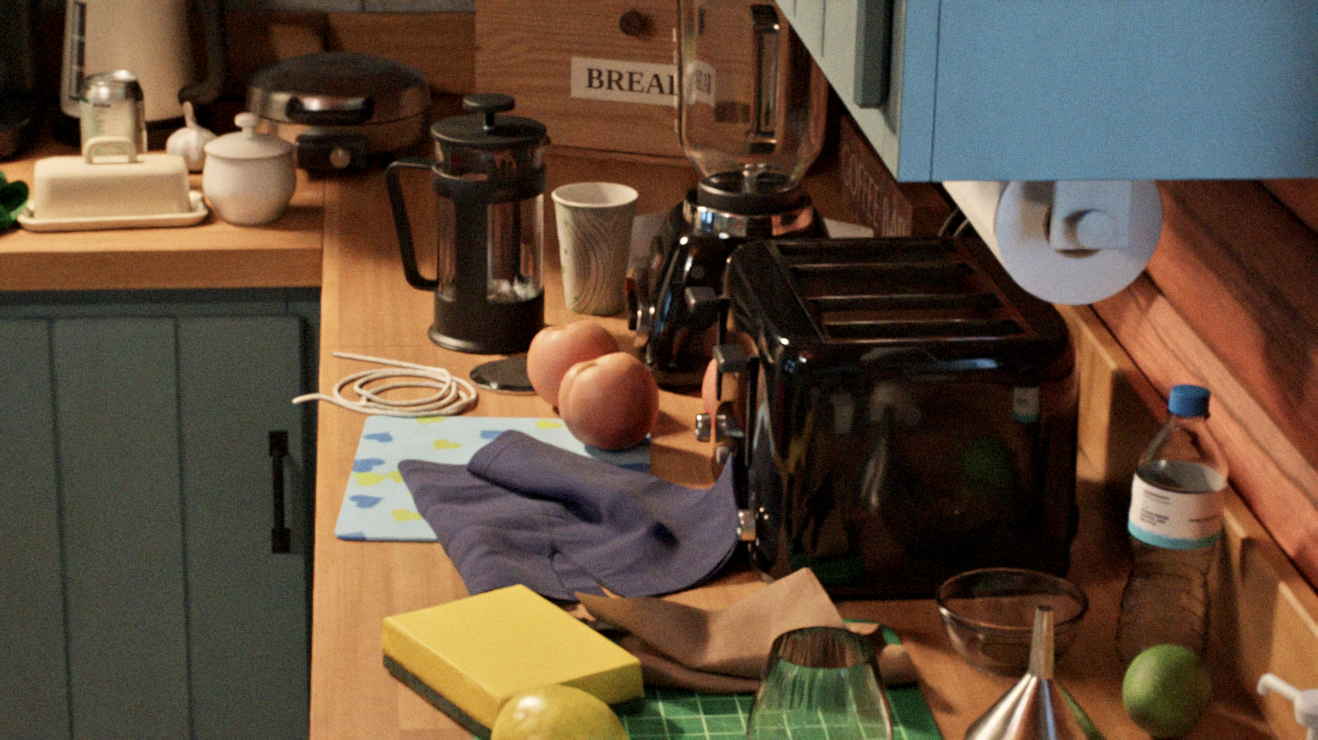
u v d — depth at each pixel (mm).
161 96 3203
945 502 2043
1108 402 2277
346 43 3441
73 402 2928
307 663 3050
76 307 2917
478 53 3196
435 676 1881
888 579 2056
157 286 2872
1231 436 2069
